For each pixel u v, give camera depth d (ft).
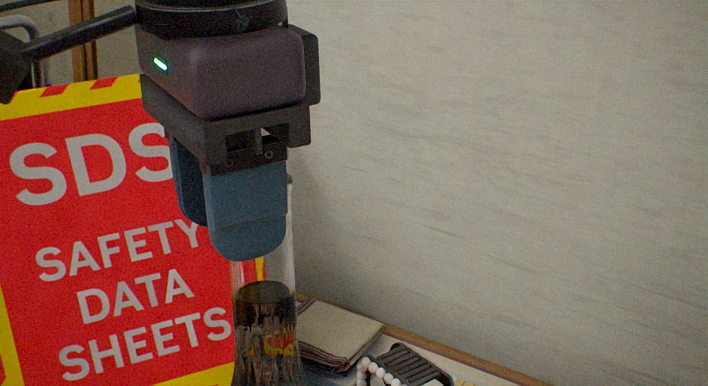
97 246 2.687
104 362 2.616
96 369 2.603
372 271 3.479
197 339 2.725
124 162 2.776
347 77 3.254
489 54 2.941
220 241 1.481
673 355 2.945
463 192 3.158
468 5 2.924
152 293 2.711
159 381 2.657
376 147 3.286
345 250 3.515
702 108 2.649
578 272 3.027
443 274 3.312
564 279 3.062
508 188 3.062
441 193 3.205
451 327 3.370
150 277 2.720
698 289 2.831
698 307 2.849
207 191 1.449
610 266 2.960
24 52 1.368
